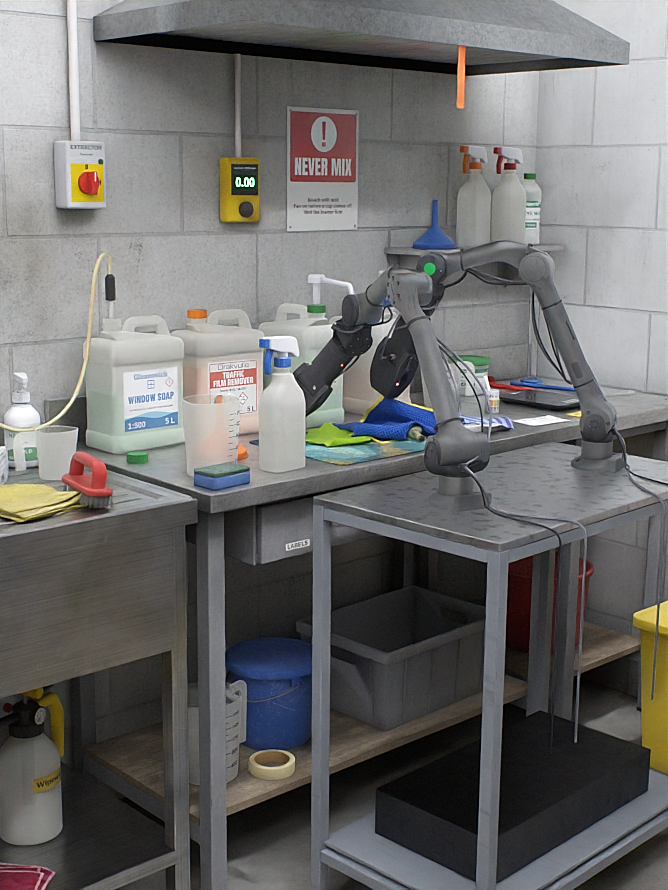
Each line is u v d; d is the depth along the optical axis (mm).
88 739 2924
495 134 3619
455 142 3515
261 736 2893
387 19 2577
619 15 3478
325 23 2471
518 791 2610
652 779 2889
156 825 2564
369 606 3340
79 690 2890
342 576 3485
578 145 3633
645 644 3212
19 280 2693
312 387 2808
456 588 3819
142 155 2847
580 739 2857
